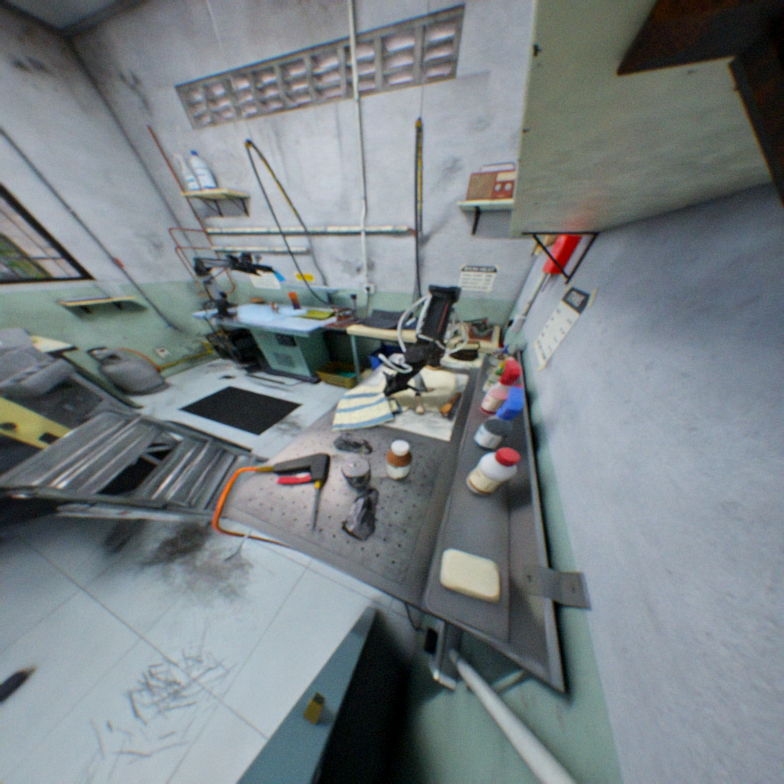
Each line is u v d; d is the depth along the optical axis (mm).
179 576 910
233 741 606
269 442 1561
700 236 214
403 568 346
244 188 1611
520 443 423
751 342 144
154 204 1852
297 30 1028
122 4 1135
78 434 806
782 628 96
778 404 122
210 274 1831
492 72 940
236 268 1725
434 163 1194
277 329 1619
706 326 176
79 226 1570
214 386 2189
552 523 276
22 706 645
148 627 785
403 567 347
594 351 325
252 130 1352
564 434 323
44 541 1007
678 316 205
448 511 329
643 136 108
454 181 1219
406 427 619
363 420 639
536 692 209
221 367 2546
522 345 834
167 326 2136
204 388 2153
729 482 130
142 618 804
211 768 574
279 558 971
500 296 1565
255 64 1155
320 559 356
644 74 72
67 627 781
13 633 766
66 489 691
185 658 727
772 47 54
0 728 615
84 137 1476
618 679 148
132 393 2052
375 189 1361
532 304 935
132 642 755
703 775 102
